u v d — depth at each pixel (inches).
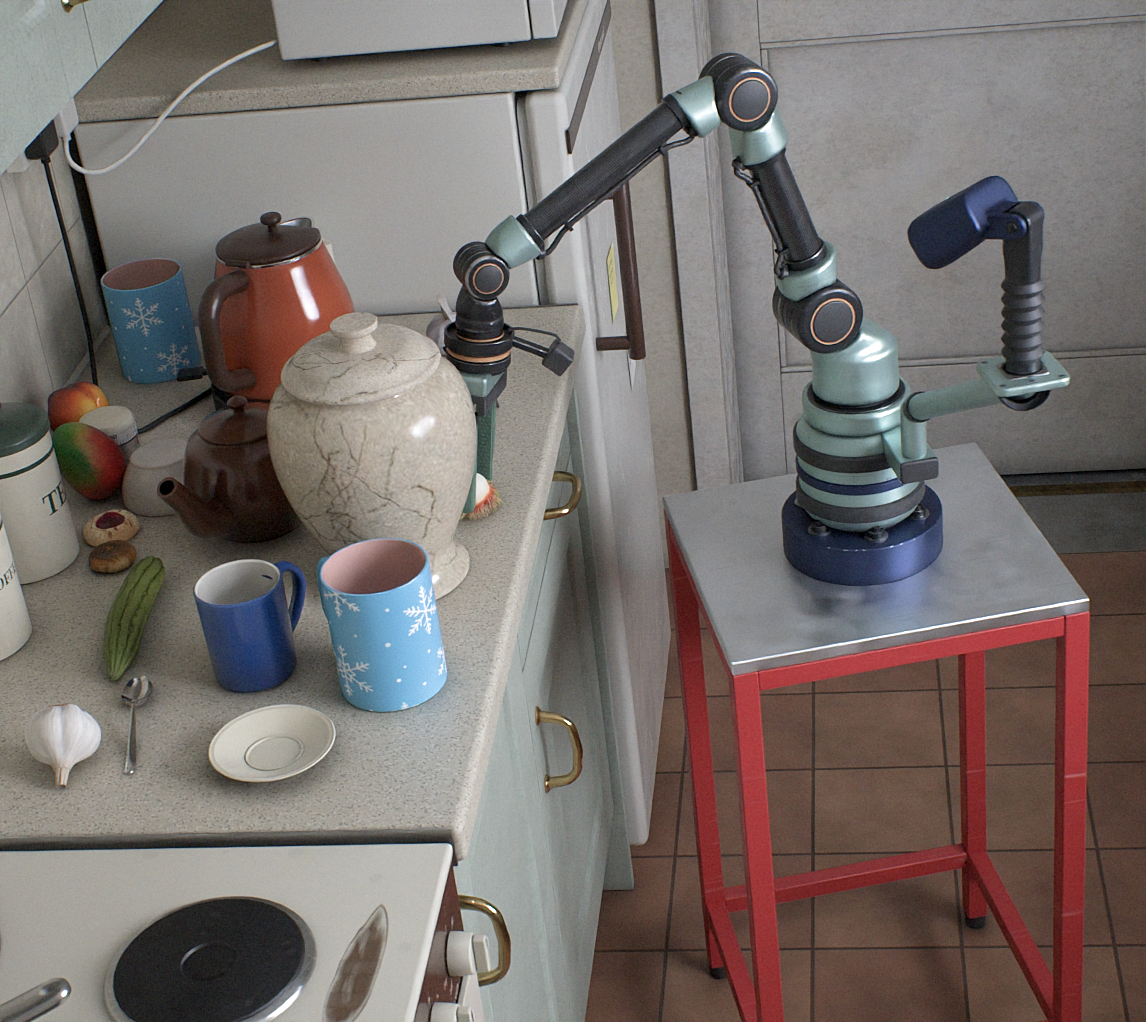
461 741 69.58
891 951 110.27
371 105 96.23
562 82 96.58
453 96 95.78
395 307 101.24
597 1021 108.12
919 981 108.09
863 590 87.63
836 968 109.60
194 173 98.81
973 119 139.59
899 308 147.02
